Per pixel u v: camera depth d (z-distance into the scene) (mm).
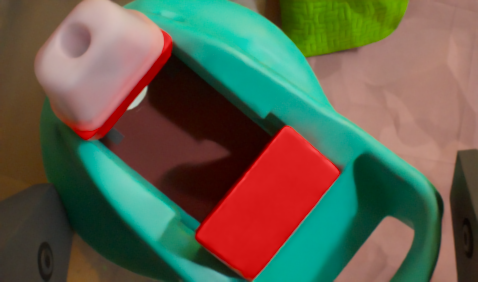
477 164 130
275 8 307
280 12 307
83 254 293
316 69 309
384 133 313
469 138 319
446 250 316
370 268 310
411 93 315
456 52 319
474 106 320
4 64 290
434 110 317
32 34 292
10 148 289
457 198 136
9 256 116
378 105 313
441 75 318
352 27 290
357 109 311
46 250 133
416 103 315
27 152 290
